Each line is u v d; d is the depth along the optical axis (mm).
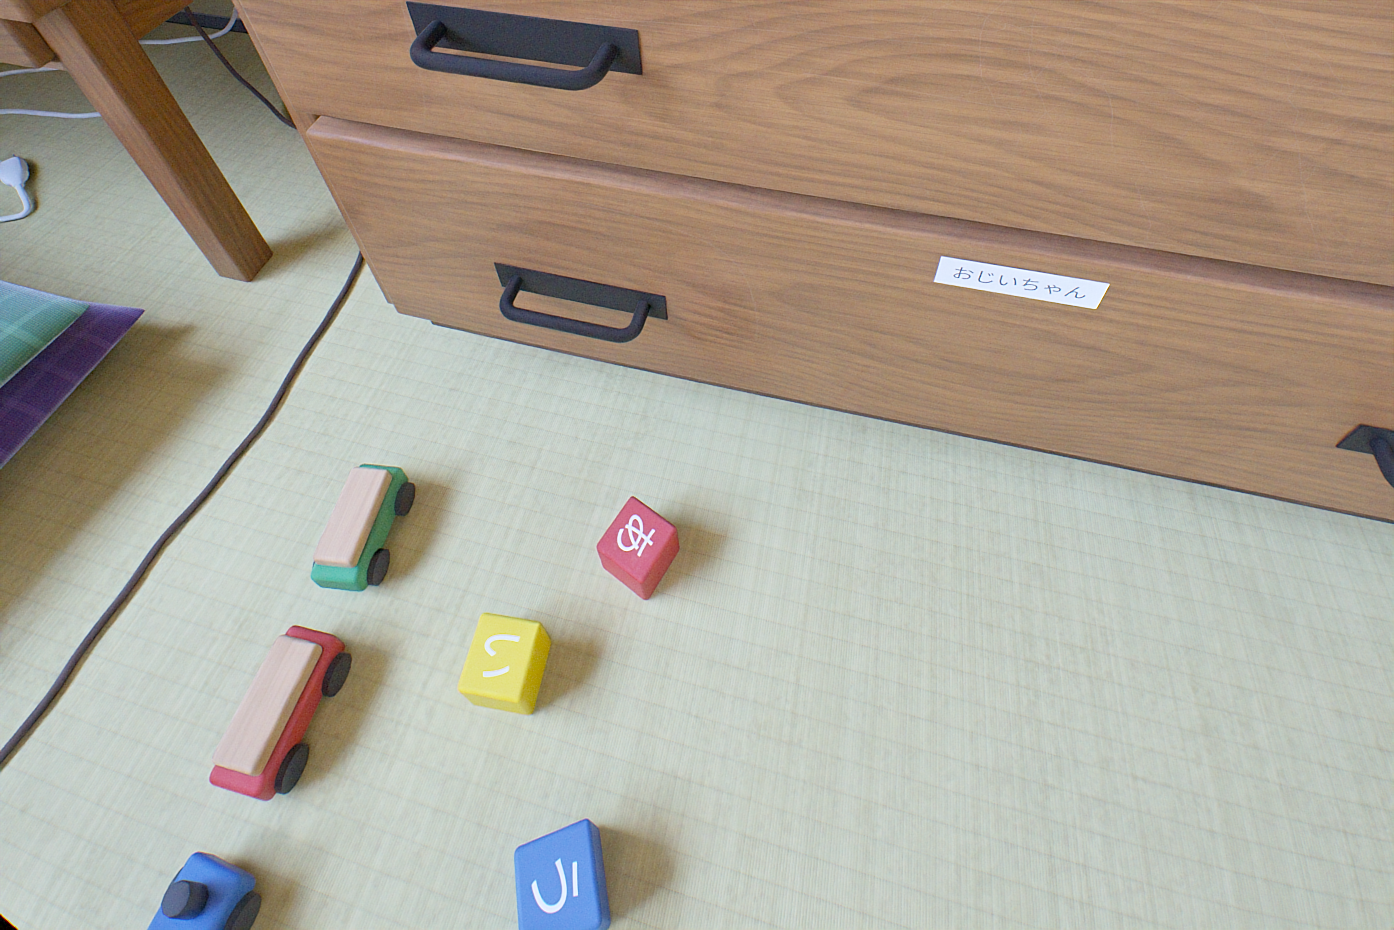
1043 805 404
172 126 579
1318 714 433
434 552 505
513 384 603
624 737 429
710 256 431
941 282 399
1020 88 310
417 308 555
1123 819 400
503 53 363
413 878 385
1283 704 437
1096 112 309
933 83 318
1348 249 324
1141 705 438
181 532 516
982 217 362
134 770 418
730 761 420
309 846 394
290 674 419
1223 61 281
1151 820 399
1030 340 414
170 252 709
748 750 424
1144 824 398
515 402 590
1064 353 415
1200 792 408
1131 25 280
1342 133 289
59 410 586
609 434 570
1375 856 385
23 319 519
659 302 471
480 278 506
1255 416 413
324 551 469
